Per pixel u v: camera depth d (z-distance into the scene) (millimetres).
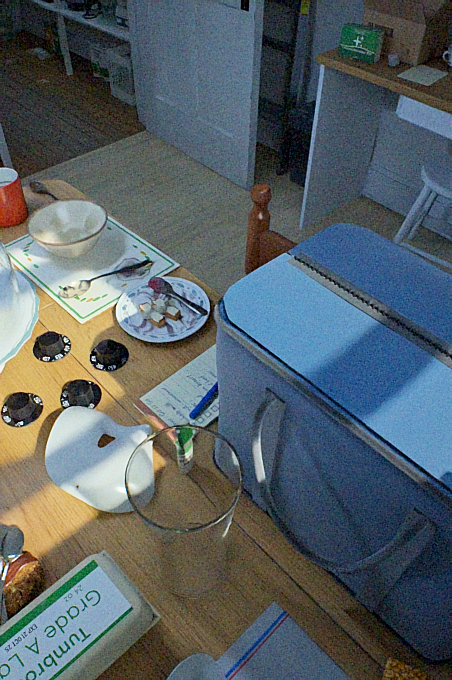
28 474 724
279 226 2406
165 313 924
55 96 3345
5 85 3468
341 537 559
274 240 952
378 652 582
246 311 519
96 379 841
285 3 2295
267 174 2715
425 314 517
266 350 495
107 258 1037
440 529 429
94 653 517
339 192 2441
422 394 450
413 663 574
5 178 1108
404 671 556
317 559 555
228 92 2356
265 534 675
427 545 453
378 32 1720
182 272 1020
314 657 578
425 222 2426
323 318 513
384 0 1693
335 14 2236
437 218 2193
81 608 544
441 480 402
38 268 1014
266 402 496
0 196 1054
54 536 666
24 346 884
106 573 569
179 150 2871
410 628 551
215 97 2439
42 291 977
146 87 2801
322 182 2290
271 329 504
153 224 2399
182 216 2446
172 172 2711
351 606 616
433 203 2148
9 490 707
